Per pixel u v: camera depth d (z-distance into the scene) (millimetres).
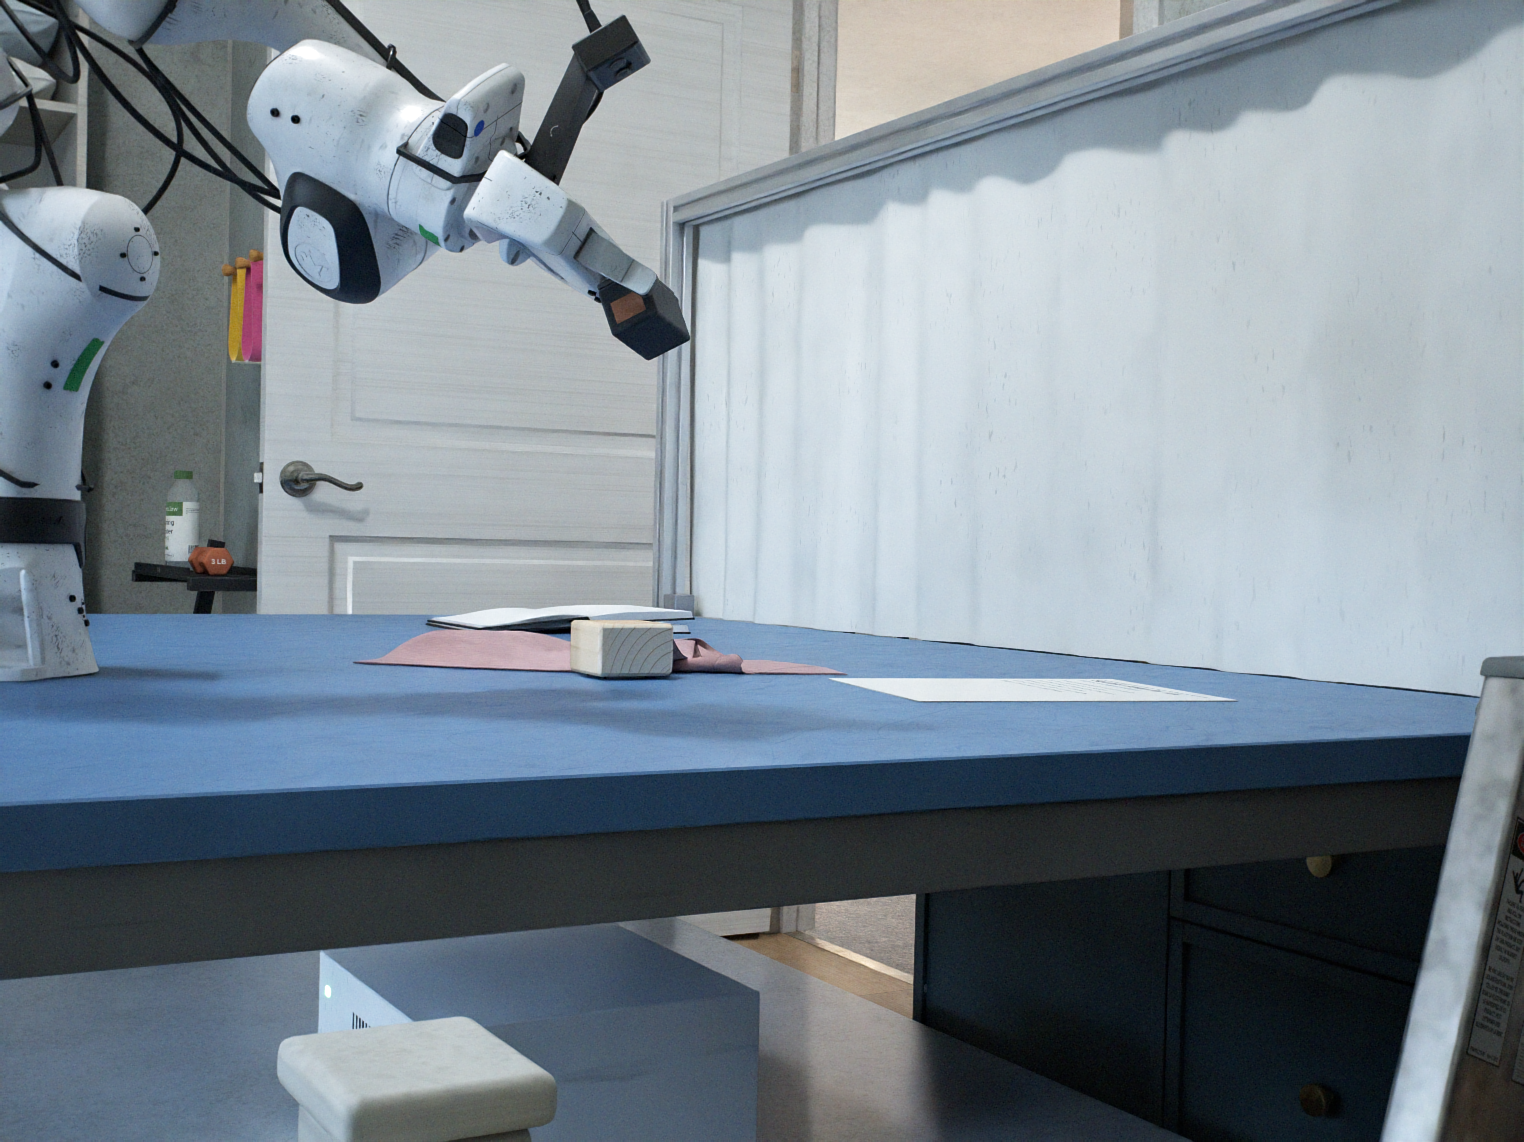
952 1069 1960
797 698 1355
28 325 1349
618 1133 1564
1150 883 2017
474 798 855
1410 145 1633
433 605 3260
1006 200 2150
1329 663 1691
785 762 953
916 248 2321
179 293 4002
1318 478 1698
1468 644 1559
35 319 1349
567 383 3382
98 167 3908
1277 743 1124
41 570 1371
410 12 3207
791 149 3661
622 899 907
